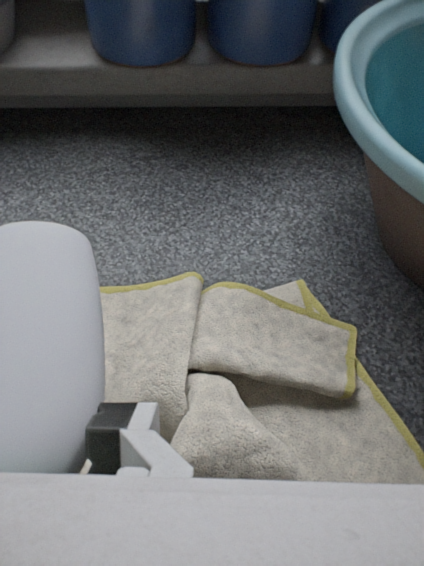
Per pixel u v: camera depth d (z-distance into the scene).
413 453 0.216
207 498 0.068
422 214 0.208
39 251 0.133
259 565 0.056
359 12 0.303
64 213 0.301
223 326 0.232
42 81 0.327
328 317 0.255
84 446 0.115
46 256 0.132
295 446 0.214
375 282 0.276
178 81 0.332
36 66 0.320
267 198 0.314
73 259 0.136
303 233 0.297
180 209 0.306
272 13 0.294
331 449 0.217
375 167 0.226
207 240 0.291
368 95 0.240
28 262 0.130
